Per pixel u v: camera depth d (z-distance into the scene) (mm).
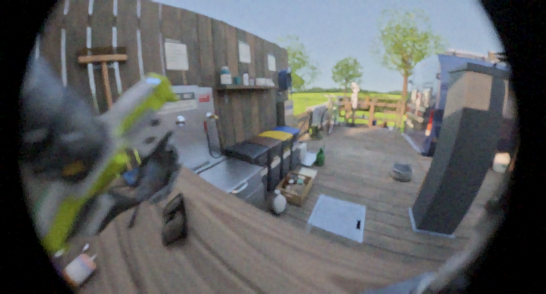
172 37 890
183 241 235
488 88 403
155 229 253
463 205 614
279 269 190
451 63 1511
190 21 966
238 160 1264
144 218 278
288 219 1246
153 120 111
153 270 168
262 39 1744
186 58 1016
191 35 1006
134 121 100
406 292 105
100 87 592
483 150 492
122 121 92
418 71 2605
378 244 871
